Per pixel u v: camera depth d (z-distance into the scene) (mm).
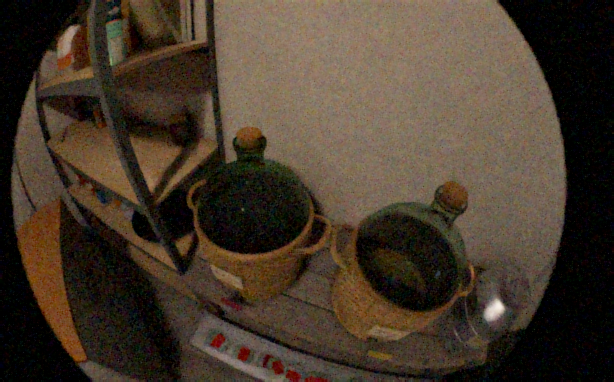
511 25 247
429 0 355
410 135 587
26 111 595
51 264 456
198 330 826
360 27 467
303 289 702
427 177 639
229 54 630
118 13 327
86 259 728
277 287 617
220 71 677
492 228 632
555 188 401
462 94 459
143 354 710
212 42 606
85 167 702
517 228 578
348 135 662
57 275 438
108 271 943
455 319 507
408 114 554
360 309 479
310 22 501
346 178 758
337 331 598
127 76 828
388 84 529
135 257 1235
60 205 658
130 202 603
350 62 532
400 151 627
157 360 809
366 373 716
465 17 336
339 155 715
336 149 706
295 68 594
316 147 729
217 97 732
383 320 435
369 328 486
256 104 710
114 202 1073
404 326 409
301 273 747
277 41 561
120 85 879
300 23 510
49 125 885
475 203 614
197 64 687
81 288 542
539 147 397
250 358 759
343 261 512
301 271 753
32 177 811
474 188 588
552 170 389
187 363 911
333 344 567
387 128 602
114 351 489
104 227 1238
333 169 756
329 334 591
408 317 386
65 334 300
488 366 422
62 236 575
